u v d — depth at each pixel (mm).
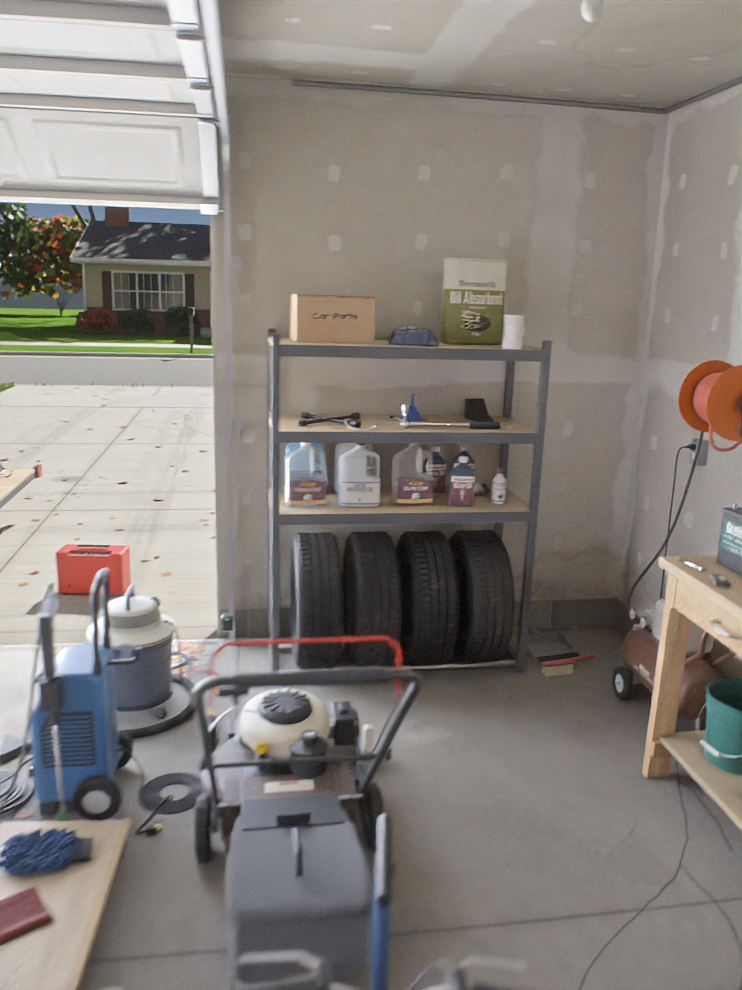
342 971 1989
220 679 1547
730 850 2602
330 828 2295
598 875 2473
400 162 3662
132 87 2779
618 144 3794
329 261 3721
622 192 3854
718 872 2497
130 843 2548
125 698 3220
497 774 2993
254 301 3713
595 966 2126
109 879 2252
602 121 3756
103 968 2067
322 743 2601
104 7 1960
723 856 2572
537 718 3406
